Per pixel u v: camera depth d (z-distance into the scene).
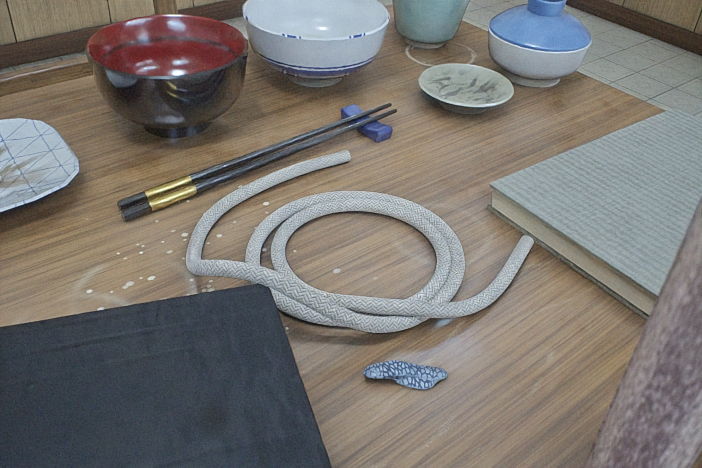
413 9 0.677
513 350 0.387
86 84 0.609
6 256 0.424
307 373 0.365
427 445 0.334
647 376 0.141
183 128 0.531
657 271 0.417
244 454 0.280
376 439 0.335
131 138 0.541
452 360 0.378
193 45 0.582
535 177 0.493
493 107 0.619
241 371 0.314
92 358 0.315
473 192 0.509
